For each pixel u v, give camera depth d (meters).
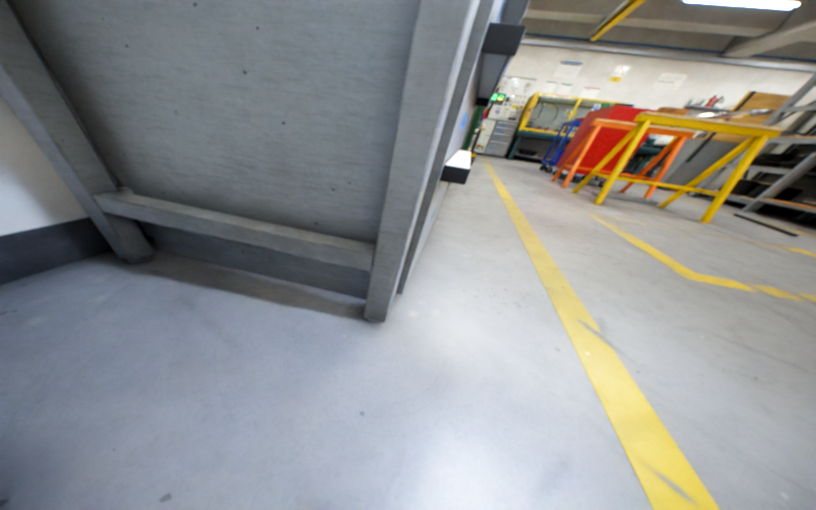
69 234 0.466
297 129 0.316
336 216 0.386
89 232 0.492
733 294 0.751
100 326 0.365
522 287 0.624
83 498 0.212
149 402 0.284
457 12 0.181
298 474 0.245
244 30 0.264
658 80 4.616
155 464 0.238
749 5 3.033
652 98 4.781
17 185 0.392
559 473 0.275
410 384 0.347
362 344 0.398
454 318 0.484
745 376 0.447
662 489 0.274
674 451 0.312
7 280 0.415
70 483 0.219
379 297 0.394
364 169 0.329
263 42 0.267
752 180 2.879
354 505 0.230
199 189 0.416
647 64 4.524
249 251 0.484
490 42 0.246
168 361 0.331
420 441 0.285
